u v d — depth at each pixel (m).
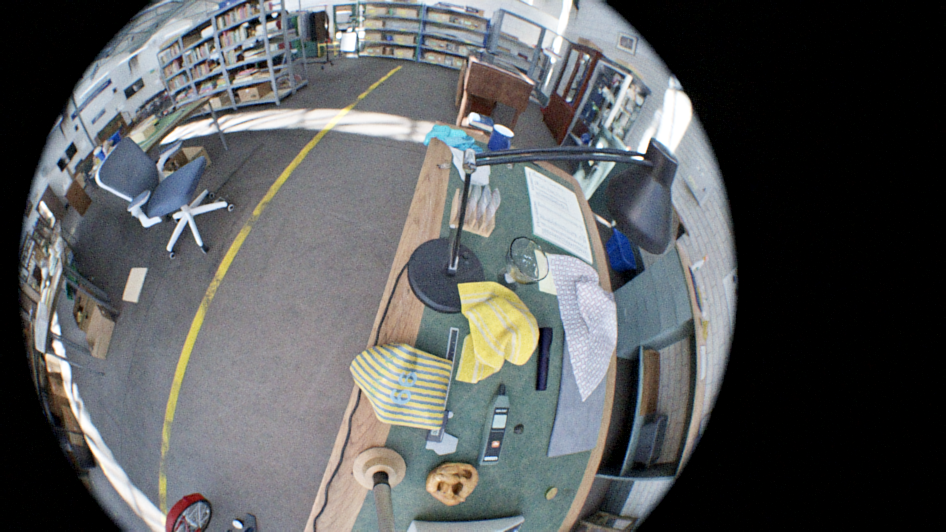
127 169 0.722
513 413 0.357
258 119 2.249
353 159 1.785
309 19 2.191
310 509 0.740
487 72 1.170
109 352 0.929
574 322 0.434
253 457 0.850
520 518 0.220
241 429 0.914
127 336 1.030
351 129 2.025
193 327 1.134
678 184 0.515
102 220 1.619
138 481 0.479
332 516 0.263
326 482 0.299
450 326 0.436
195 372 1.017
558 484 0.259
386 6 2.695
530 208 0.590
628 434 0.718
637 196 0.134
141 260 1.327
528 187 0.629
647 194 0.118
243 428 0.918
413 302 0.456
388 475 0.282
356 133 1.987
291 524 0.671
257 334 1.153
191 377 1.000
